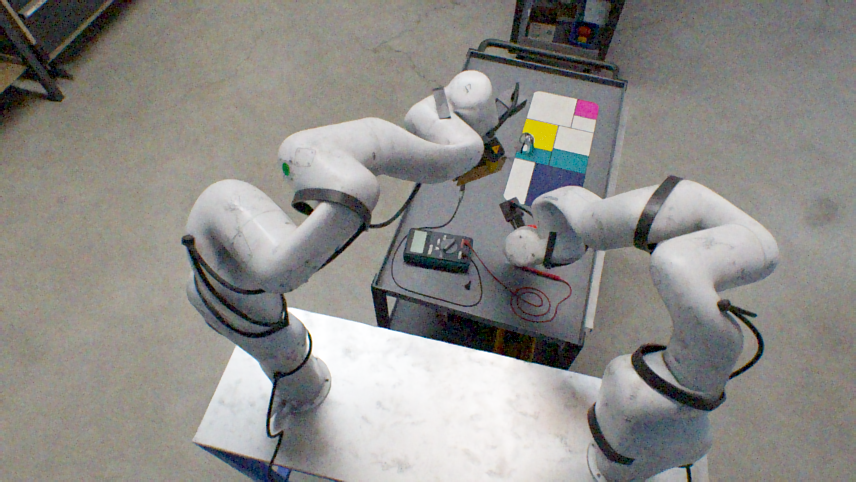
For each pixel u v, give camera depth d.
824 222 2.453
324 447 1.093
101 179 2.537
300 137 0.683
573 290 1.310
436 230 1.399
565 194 0.962
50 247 2.338
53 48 2.739
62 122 2.726
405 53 3.042
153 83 2.885
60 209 2.444
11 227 2.390
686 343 0.715
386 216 2.444
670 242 0.708
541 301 1.293
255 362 1.186
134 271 2.279
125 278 2.261
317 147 0.673
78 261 2.302
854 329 2.177
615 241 0.836
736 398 2.022
